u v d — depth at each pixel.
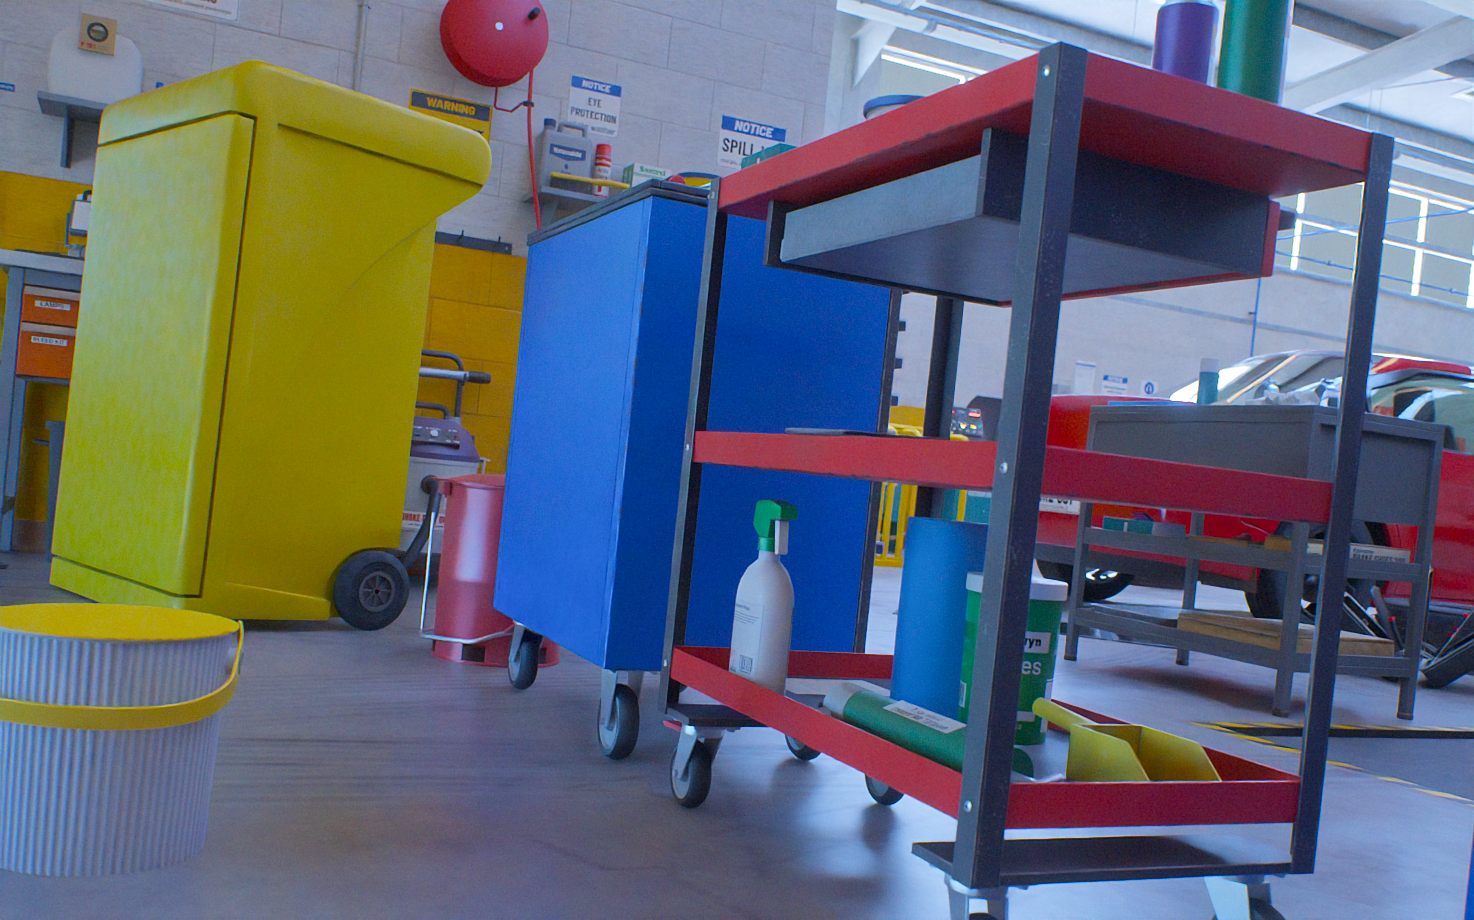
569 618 2.272
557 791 1.941
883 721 1.477
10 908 1.281
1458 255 14.042
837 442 1.513
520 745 2.219
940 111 1.373
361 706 2.403
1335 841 2.133
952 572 1.753
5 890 1.326
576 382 2.351
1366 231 1.366
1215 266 1.478
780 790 2.090
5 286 4.244
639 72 5.088
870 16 9.110
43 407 4.310
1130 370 12.231
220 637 1.480
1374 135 1.362
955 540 1.752
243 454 3.080
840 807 2.020
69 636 1.361
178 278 3.106
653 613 2.122
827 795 2.089
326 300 3.194
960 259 1.633
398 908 1.390
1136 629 4.005
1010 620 1.207
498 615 2.983
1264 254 1.497
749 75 5.280
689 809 1.916
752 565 1.756
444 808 1.789
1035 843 1.348
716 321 1.930
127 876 1.402
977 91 1.314
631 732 2.133
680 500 1.916
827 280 2.218
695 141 5.201
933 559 1.761
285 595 3.167
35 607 1.519
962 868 1.219
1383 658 3.636
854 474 1.472
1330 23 10.865
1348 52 11.496
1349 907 1.762
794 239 1.760
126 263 3.330
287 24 4.551
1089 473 1.240
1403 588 6.081
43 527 4.330
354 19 4.641
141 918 1.290
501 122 4.878
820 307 2.216
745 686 1.677
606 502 2.149
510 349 4.942
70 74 4.126
